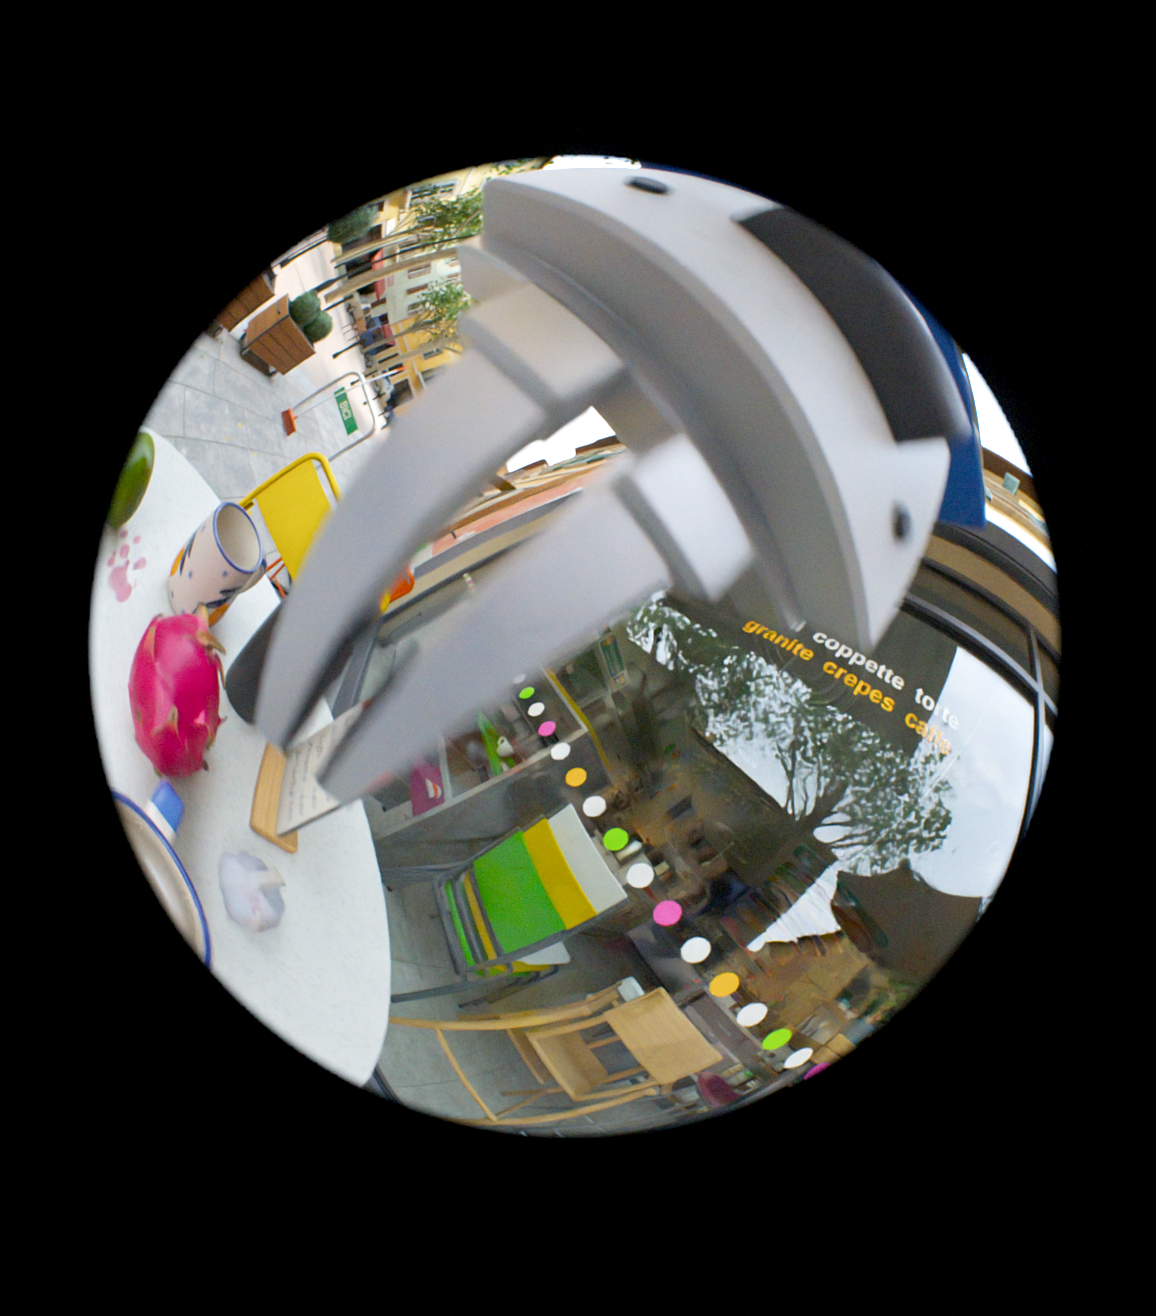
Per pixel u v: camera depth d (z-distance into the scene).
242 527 0.151
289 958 0.056
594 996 0.395
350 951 0.118
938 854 0.830
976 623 0.612
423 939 0.823
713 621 3.406
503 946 0.518
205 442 0.383
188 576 0.092
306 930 0.096
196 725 0.069
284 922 0.082
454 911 0.669
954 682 0.859
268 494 0.358
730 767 4.576
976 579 0.442
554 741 3.589
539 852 0.700
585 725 1.001
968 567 0.476
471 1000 0.607
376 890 0.217
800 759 2.826
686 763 6.210
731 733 4.123
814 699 2.357
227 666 0.162
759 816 4.226
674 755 5.816
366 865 0.232
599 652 3.078
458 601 2.994
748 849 5.150
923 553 0.732
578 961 1.926
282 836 0.134
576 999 1.276
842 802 2.262
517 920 0.560
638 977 2.805
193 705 0.070
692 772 6.348
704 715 4.683
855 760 1.995
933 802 0.985
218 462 0.547
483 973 0.507
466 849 0.949
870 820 1.842
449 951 0.554
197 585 0.102
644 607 3.994
